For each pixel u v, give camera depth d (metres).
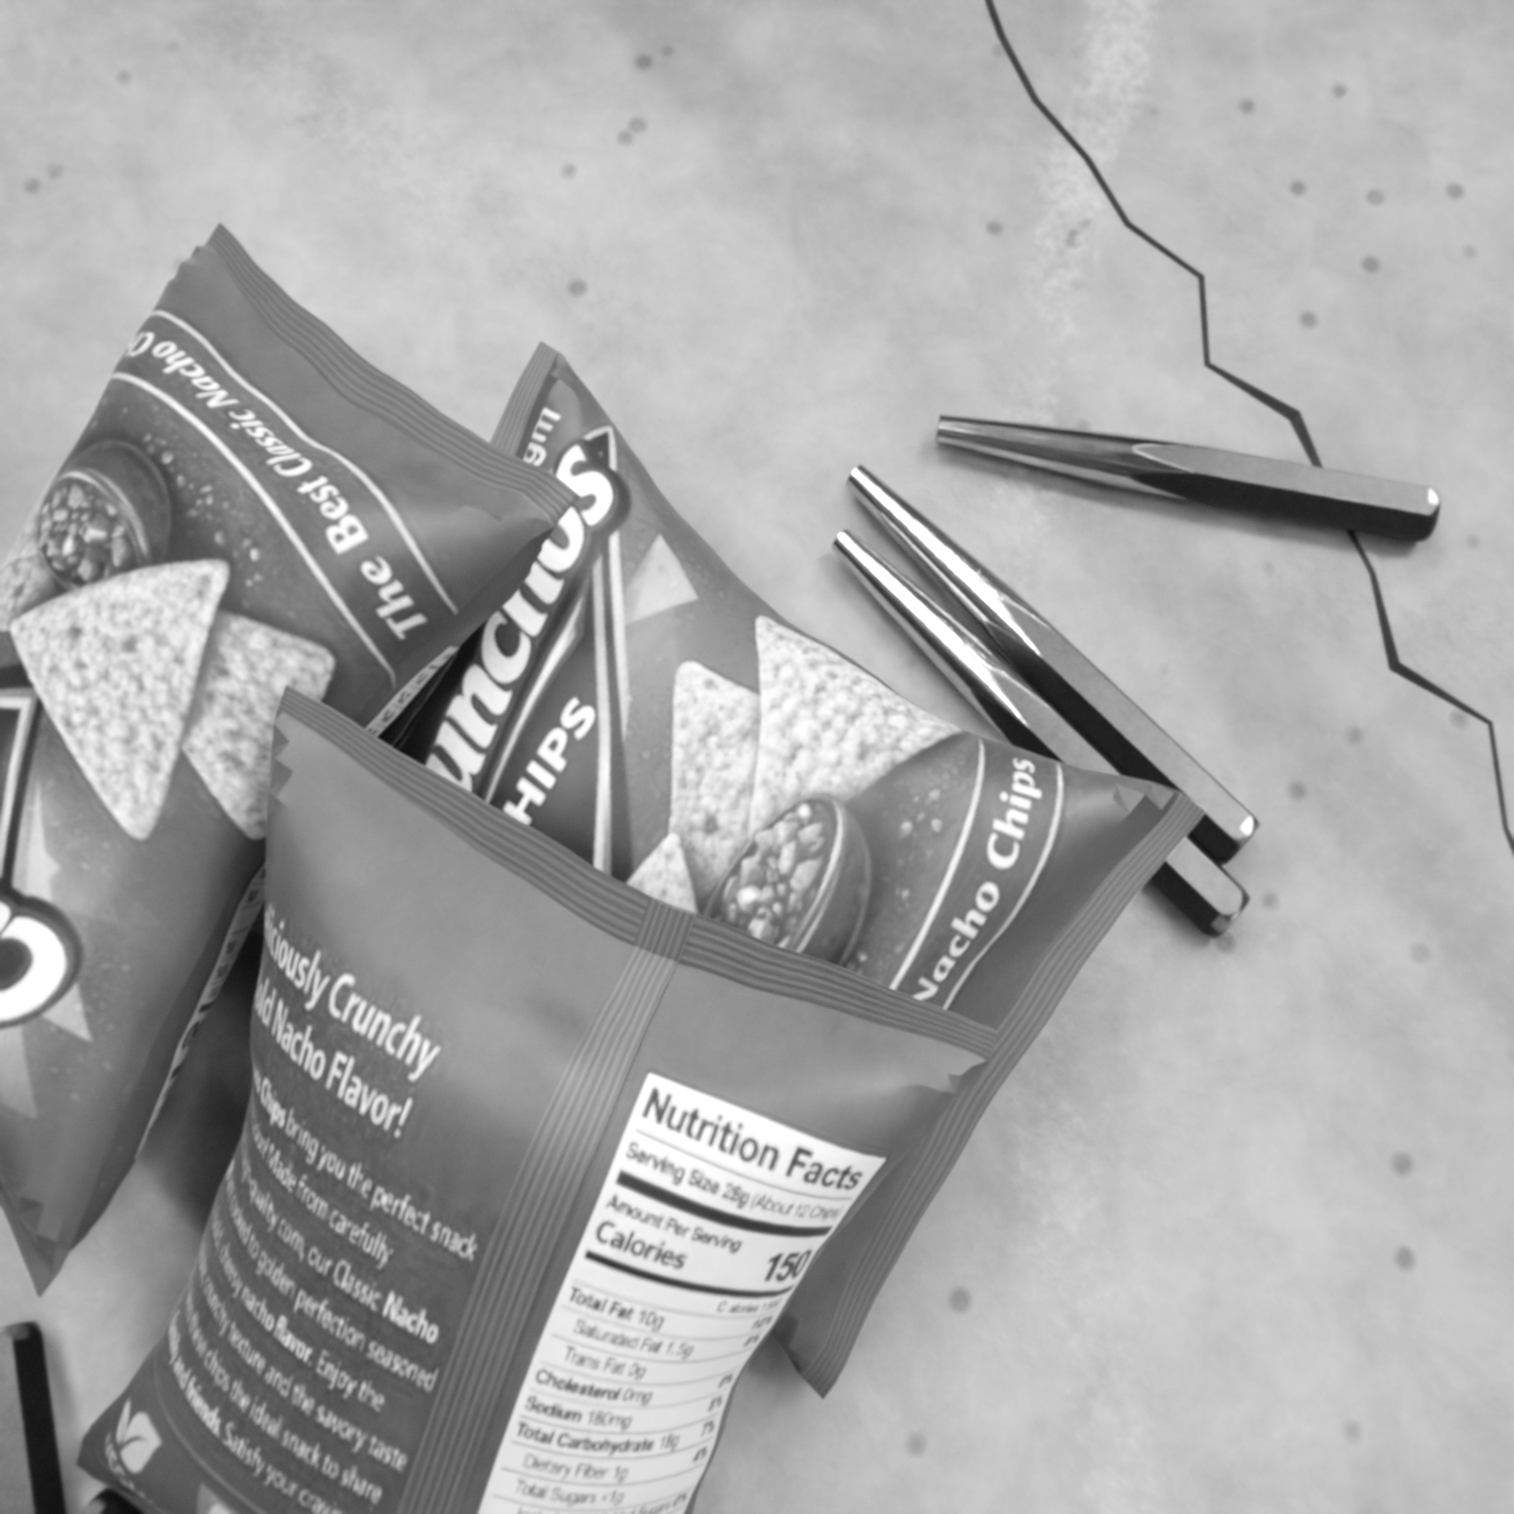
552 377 0.318
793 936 0.287
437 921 0.252
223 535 0.275
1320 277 0.409
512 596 0.282
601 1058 0.246
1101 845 0.298
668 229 0.409
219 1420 0.268
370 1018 0.246
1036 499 0.387
